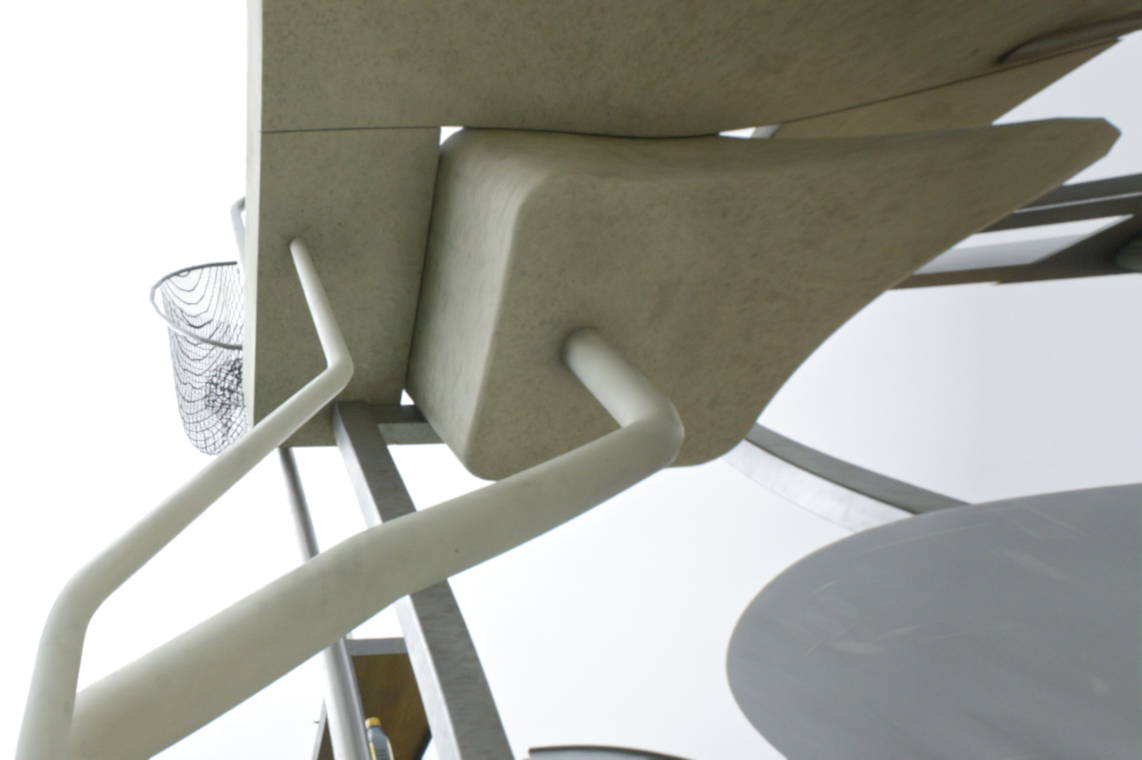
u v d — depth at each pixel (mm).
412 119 569
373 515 570
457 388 585
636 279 485
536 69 537
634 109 547
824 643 252
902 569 236
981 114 563
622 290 490
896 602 238
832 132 560
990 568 228
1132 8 541
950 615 232
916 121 562
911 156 439
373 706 1719
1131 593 220
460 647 432
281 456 752
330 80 555
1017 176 449
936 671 237
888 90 548
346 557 308
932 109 558
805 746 284
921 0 523
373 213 614
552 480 348
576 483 347
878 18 524
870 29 527
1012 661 229
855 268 476
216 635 273
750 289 484
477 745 363
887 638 241
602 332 510
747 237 462
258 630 276
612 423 557
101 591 232
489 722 376
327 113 569
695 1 506
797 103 547
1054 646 225
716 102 543
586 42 520
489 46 531
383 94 559
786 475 578
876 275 479
